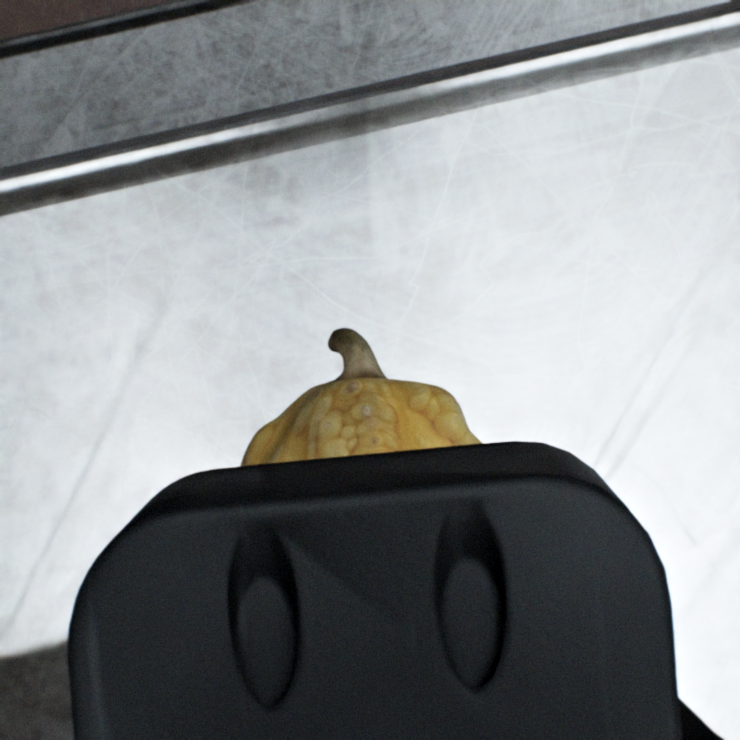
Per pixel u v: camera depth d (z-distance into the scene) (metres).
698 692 0.492
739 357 0.473
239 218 0.462
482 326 0.469
